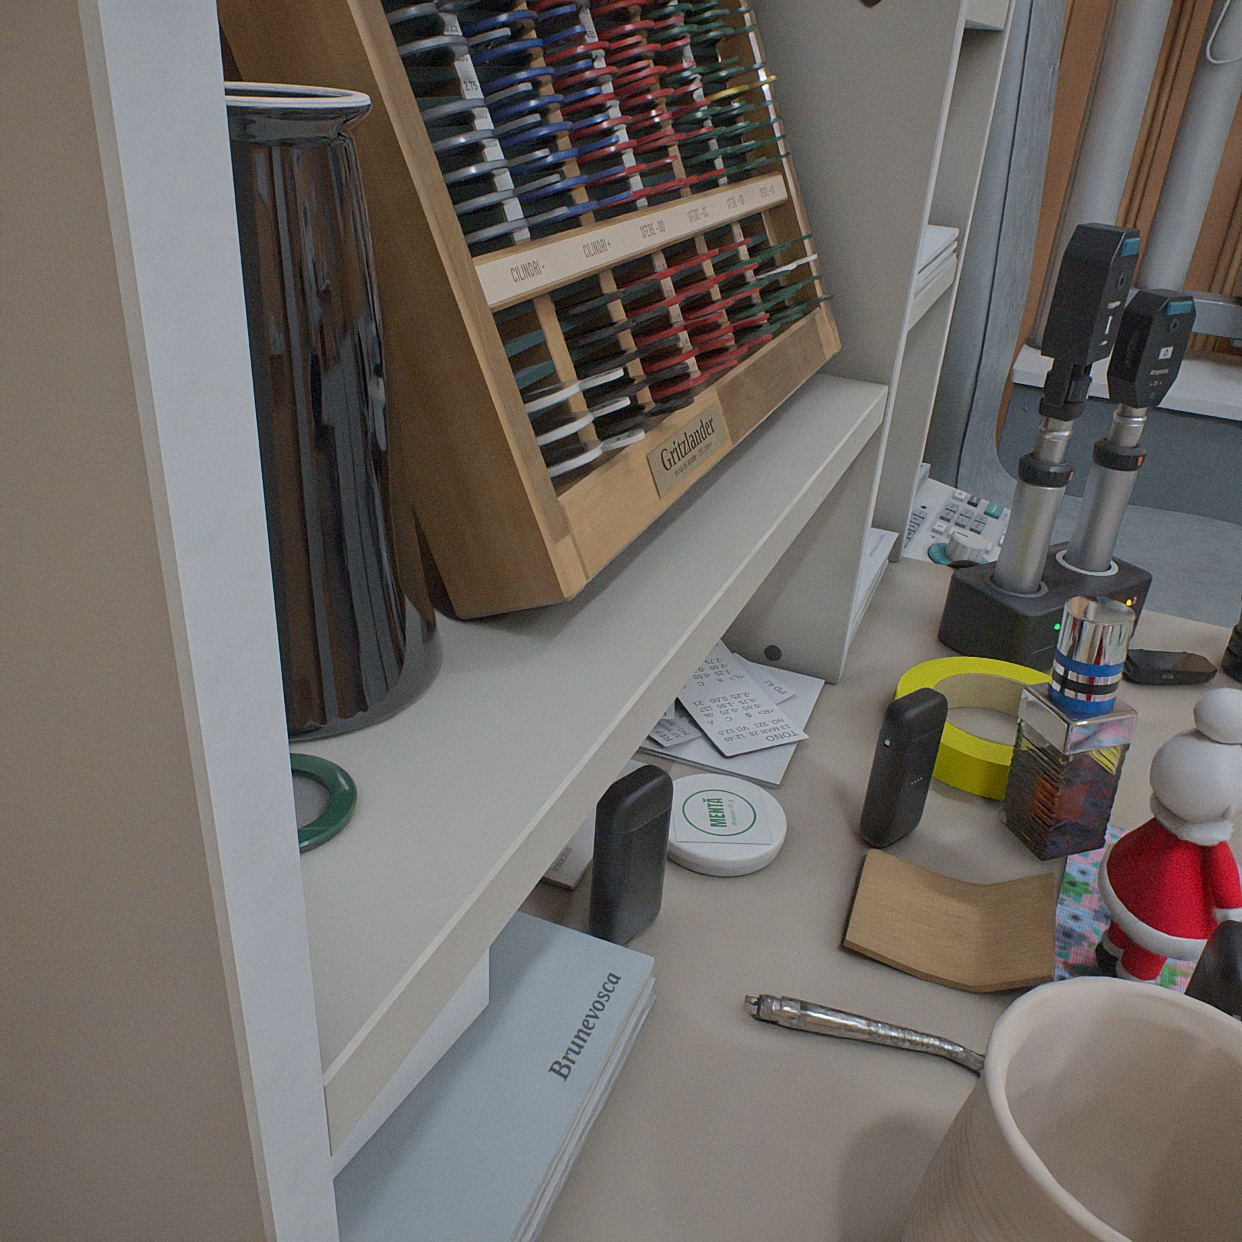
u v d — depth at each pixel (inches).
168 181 4.39
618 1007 17.29
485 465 12.43
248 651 5.61
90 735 5.73
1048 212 91.06
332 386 10.15
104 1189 8.11
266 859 6.21
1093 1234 10.26
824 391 23.59
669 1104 16.87
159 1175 7.63
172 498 4.85
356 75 11.05
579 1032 16.81
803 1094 17.18
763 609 28.06
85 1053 7.29
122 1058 7.11
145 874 6.08
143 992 6.64
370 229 10.33
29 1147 8.34
